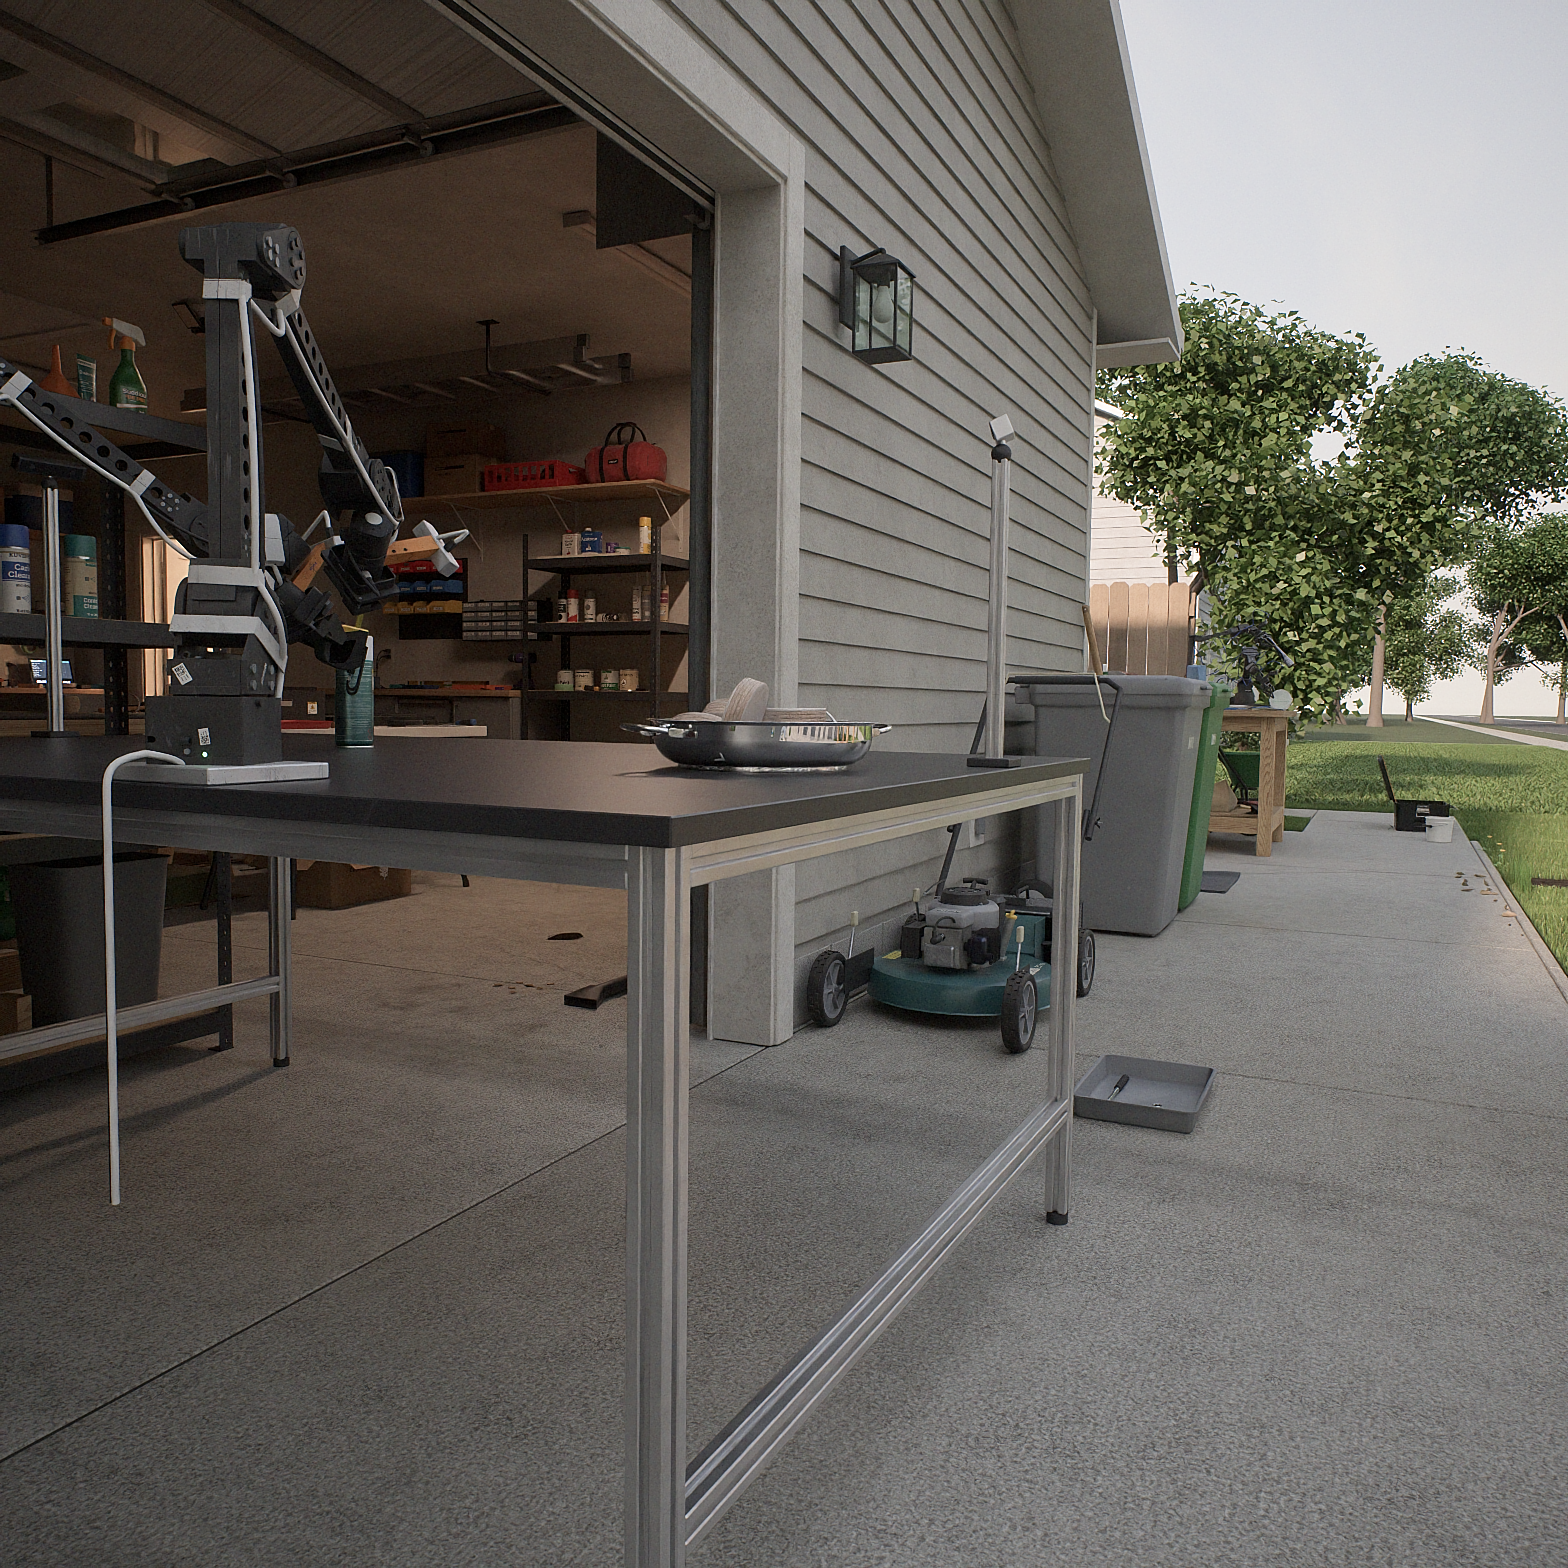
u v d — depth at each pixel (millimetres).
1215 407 12424
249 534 1278
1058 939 2065
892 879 3946
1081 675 4768
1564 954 4380
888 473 3772
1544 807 10951
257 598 1265
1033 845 5490
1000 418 1684
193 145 3605
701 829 954
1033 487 5268
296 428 8330
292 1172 2280
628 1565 980
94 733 3212
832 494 3403
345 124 3460
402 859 1049
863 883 3732
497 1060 3004
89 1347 1660
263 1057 3003
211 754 1207
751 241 3051
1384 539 12246
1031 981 3159
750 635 3108
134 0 2856
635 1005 949
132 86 3227
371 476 1674
